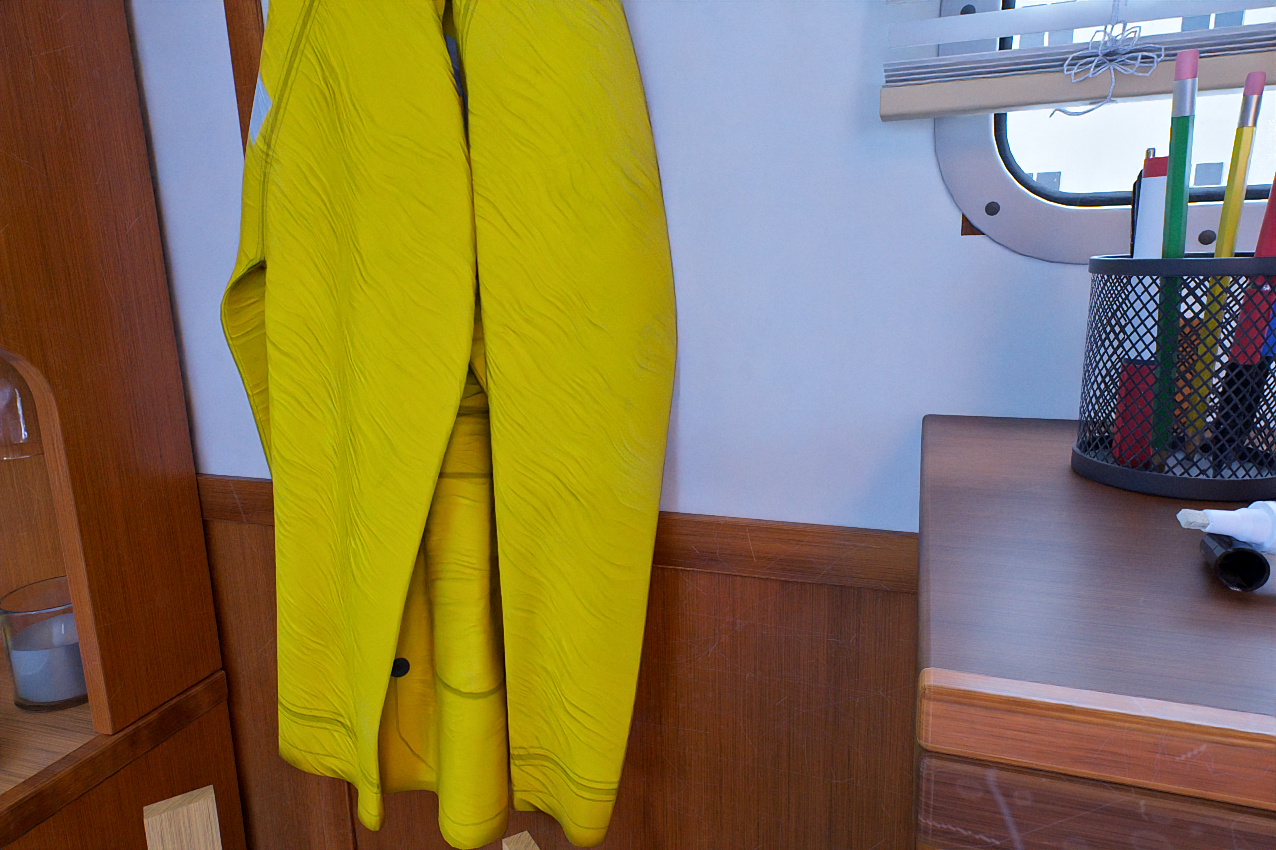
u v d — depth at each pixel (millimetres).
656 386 555
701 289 558
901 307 519
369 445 527
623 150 524
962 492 363
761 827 629
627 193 529
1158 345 342
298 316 570
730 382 564
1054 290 489
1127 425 356
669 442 588
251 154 565
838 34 498
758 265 542
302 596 604
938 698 179
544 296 506
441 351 510
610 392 528
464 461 549
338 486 582
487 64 491
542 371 511
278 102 547
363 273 516
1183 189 328
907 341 522
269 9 546
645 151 536
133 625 673
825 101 508
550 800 585
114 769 660
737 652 605
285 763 781
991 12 444
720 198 541
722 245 547
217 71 646
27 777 614
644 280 542
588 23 504
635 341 540
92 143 623
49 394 603
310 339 572
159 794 705
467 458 550
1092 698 174
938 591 264
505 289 504
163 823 541
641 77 541
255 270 607
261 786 797
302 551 598
